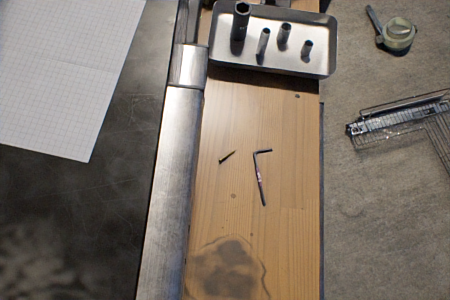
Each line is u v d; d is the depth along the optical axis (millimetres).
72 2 408
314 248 716
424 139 1805
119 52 391
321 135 840
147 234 335
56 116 363
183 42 542
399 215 1673
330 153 1751
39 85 373
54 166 347
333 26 857
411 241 1638
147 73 385
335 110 1827
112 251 326
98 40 394
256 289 685
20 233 326
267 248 711
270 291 686
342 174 1720
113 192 343
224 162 762
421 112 1820
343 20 2008
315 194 751
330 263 1586
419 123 1831
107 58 388
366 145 1776
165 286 322
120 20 404
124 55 390
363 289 1560
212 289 680
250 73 834
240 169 759
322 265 747
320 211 783
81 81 377
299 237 721
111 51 391
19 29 392
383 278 1579
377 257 1606
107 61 386
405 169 1747
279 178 758
